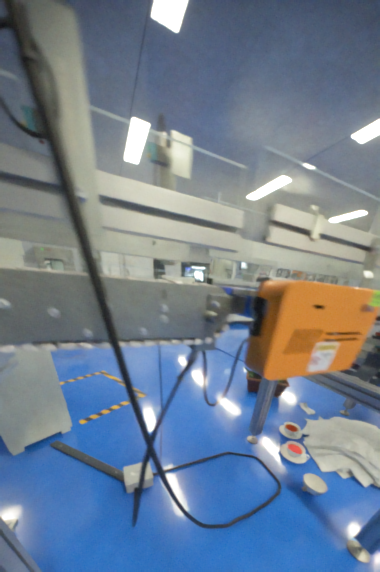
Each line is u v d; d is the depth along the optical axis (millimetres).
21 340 269
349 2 1518
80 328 291
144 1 1601
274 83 2143
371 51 1803
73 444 1085
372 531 639
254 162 3463
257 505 849
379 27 1642
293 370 380
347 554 709
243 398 1697
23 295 249
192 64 2024
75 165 200
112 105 2569
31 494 821
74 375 1860
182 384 1855
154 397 1603
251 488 921
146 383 1819
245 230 7296
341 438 1102
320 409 1624
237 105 2430
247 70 2039
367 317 396
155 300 314
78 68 174
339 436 1119
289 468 1044
